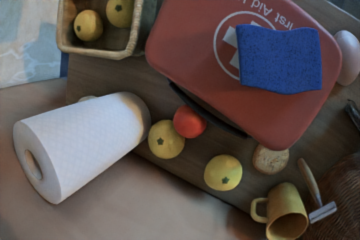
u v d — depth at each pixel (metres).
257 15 0.126
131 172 0.351
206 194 0.325
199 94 0.205
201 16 0.165
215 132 0.279
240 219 0.270
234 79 0.171
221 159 0.251
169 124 0.291
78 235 0.213
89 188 0.294
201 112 0.224
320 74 0.087
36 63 0.721
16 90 0.627
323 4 0.083
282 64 0.113
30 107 0.519
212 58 0.178
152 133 0.306
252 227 0.251
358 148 0.098
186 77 0.206
